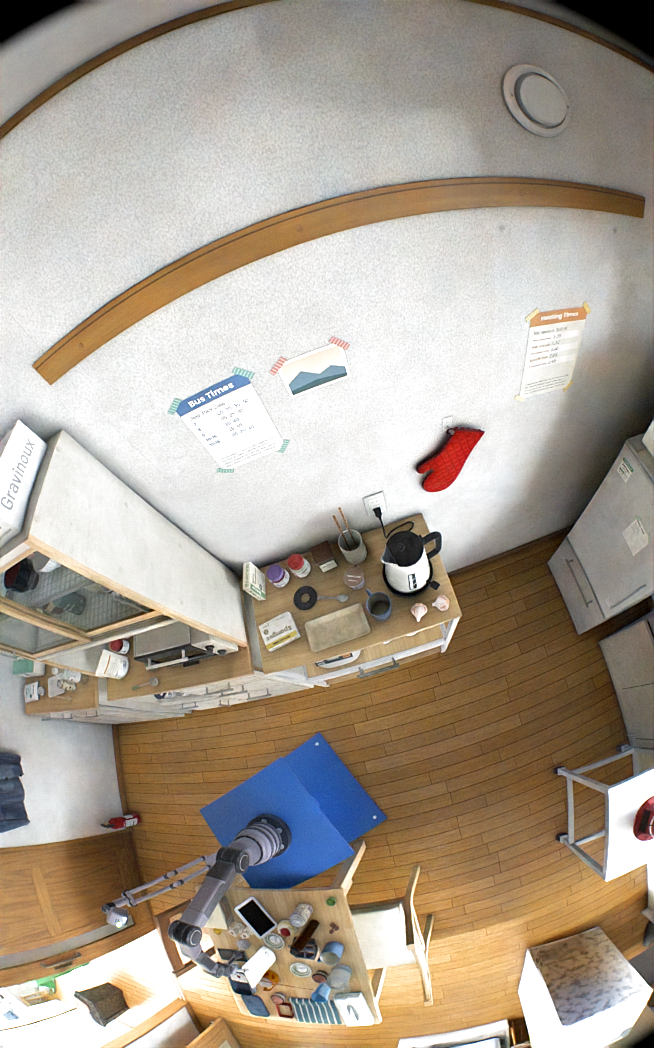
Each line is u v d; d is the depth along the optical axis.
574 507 1.636
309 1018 0.547
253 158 0.310
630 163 0.205
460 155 0.314
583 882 0.945
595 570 1.310
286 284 0.527
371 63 0.162
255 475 0.963
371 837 1.502
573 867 1.028
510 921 0.984
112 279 0.425
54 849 1.176
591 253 0.457
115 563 0.724
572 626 1.666
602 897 0.825
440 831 1.415
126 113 0.177
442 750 1.625
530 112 0.188
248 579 1.245
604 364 0.769
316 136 0.289
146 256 0.412
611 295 0.551
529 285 0.557
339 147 0.309
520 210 0.399
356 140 0.299
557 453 1.155
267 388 0.726
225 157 0.299
